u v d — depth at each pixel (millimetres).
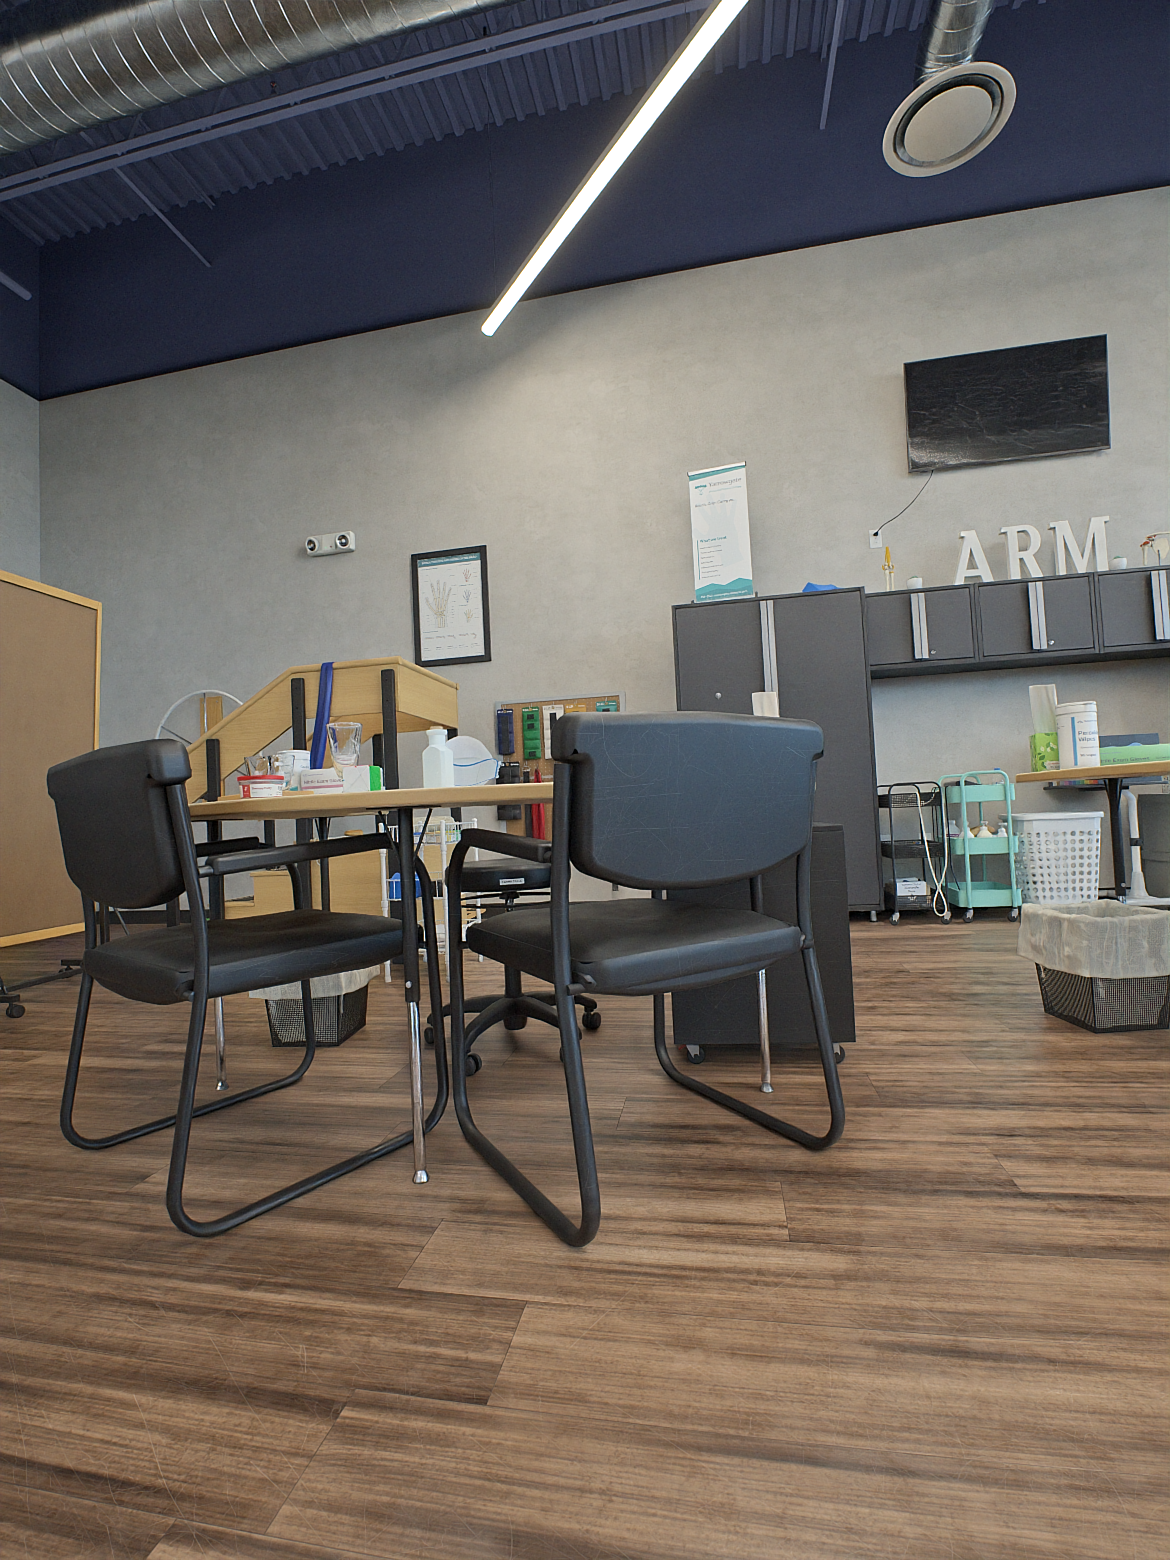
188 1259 1106
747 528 4205
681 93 4625
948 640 3932
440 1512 677
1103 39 4120
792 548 4420
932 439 4206
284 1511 683
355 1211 1229
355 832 3875
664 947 1203
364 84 3992
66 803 1406
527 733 4668
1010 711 4152
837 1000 1787
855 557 4345
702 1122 1518
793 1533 640
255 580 5167
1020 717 4141
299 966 1340
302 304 5147
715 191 4565
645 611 4594
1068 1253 1015
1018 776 2298
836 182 4415
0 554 5241
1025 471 4163
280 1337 926
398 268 5001
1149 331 4045
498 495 4811
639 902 1624
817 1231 1107
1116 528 4060
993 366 4110
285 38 2842
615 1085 1749
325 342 5101
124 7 2783
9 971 3595
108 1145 1509
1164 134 4046
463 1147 1454
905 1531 635
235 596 5198
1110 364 4083
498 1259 1077
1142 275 4057
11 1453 755
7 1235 1187
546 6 4159
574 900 4643
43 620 3060
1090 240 4116
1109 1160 1264
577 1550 635
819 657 3923
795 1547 627
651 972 1162
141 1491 708
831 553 4373
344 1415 797
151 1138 1555
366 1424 784
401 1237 1145
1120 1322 874
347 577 5021
